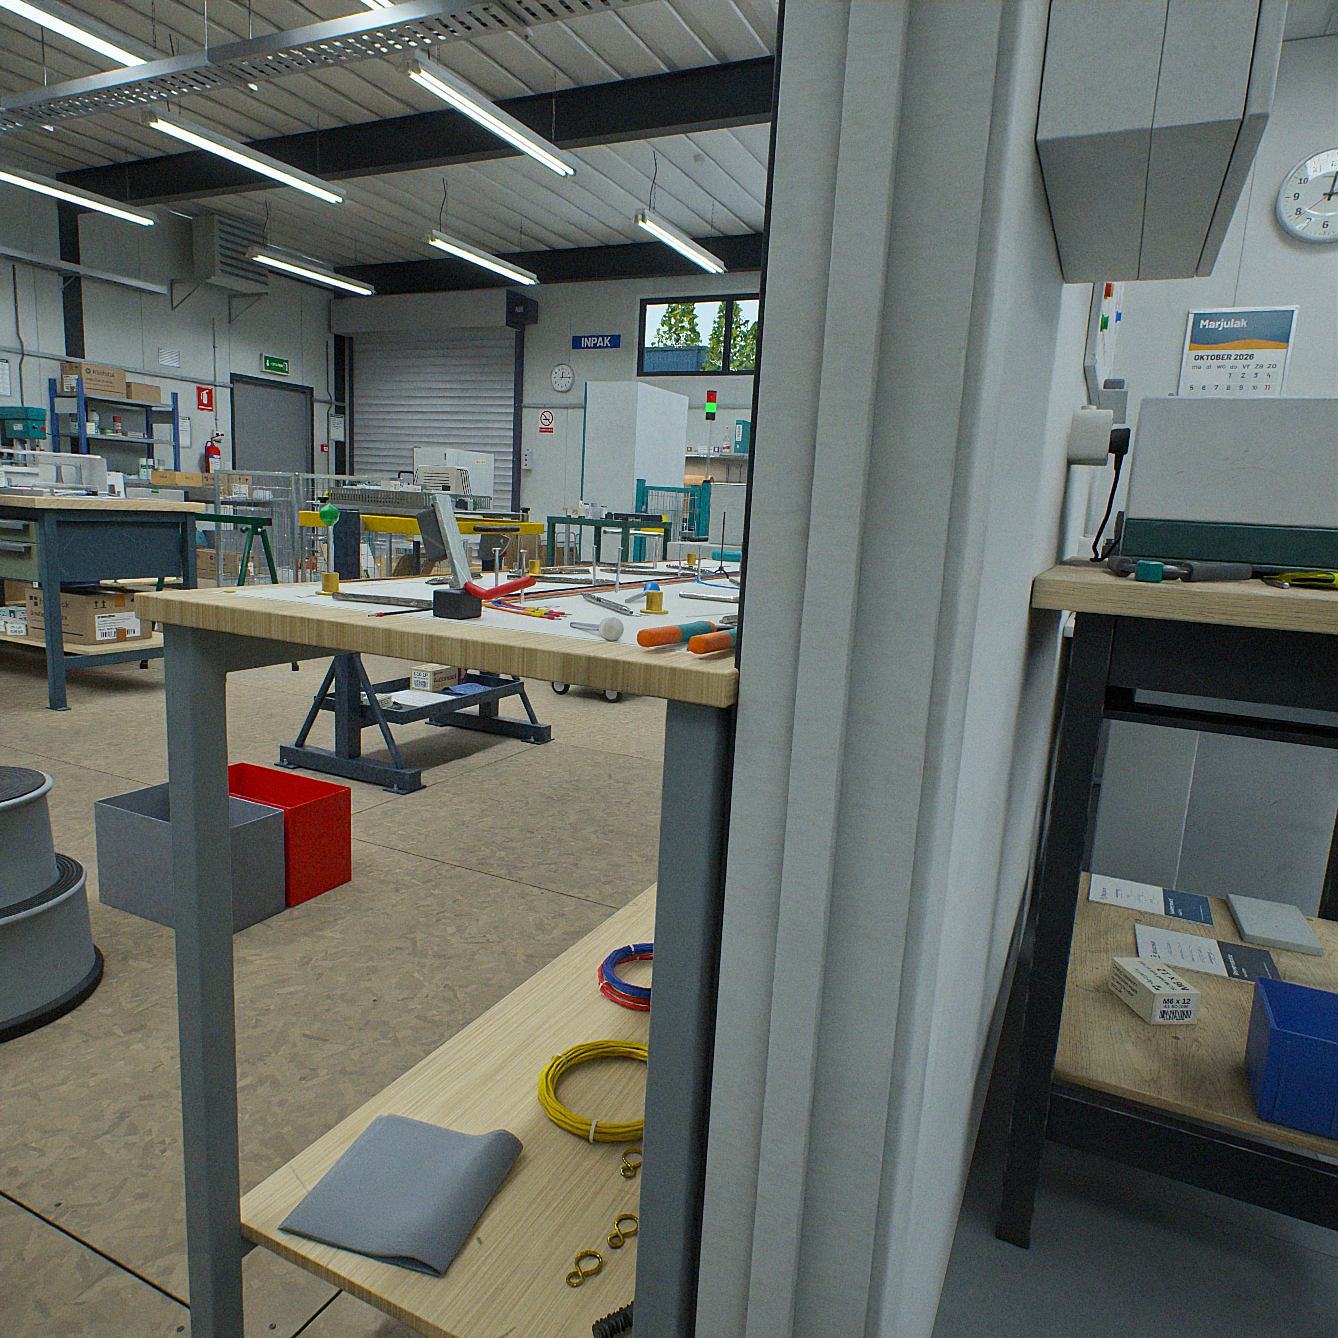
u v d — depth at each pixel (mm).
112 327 8809
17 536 3714
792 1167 567
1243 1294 1181
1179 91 579
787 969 551
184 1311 1074
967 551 496
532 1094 1114
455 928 2062
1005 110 457
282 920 2055
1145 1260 1227
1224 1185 1126
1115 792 2120
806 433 516
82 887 1726
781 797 551
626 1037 1244
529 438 10432
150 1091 1456
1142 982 1371
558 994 1343
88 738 3395
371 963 1889
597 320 9872
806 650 520
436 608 719
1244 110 575
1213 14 566
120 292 8837
